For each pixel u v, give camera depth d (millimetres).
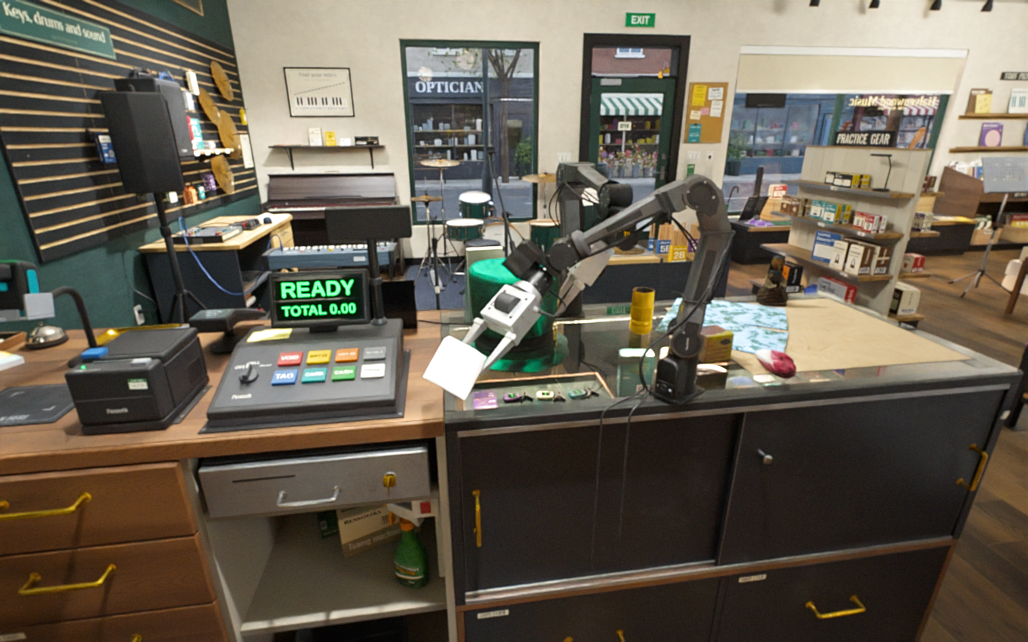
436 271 2784
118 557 912
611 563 1156
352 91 5140
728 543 1163
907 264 3687
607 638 1203
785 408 1051
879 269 3597
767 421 1056
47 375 1115
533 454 1021
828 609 1289
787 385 1069
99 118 2809
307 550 1259
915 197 3400
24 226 2284
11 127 2237
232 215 4596
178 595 959
